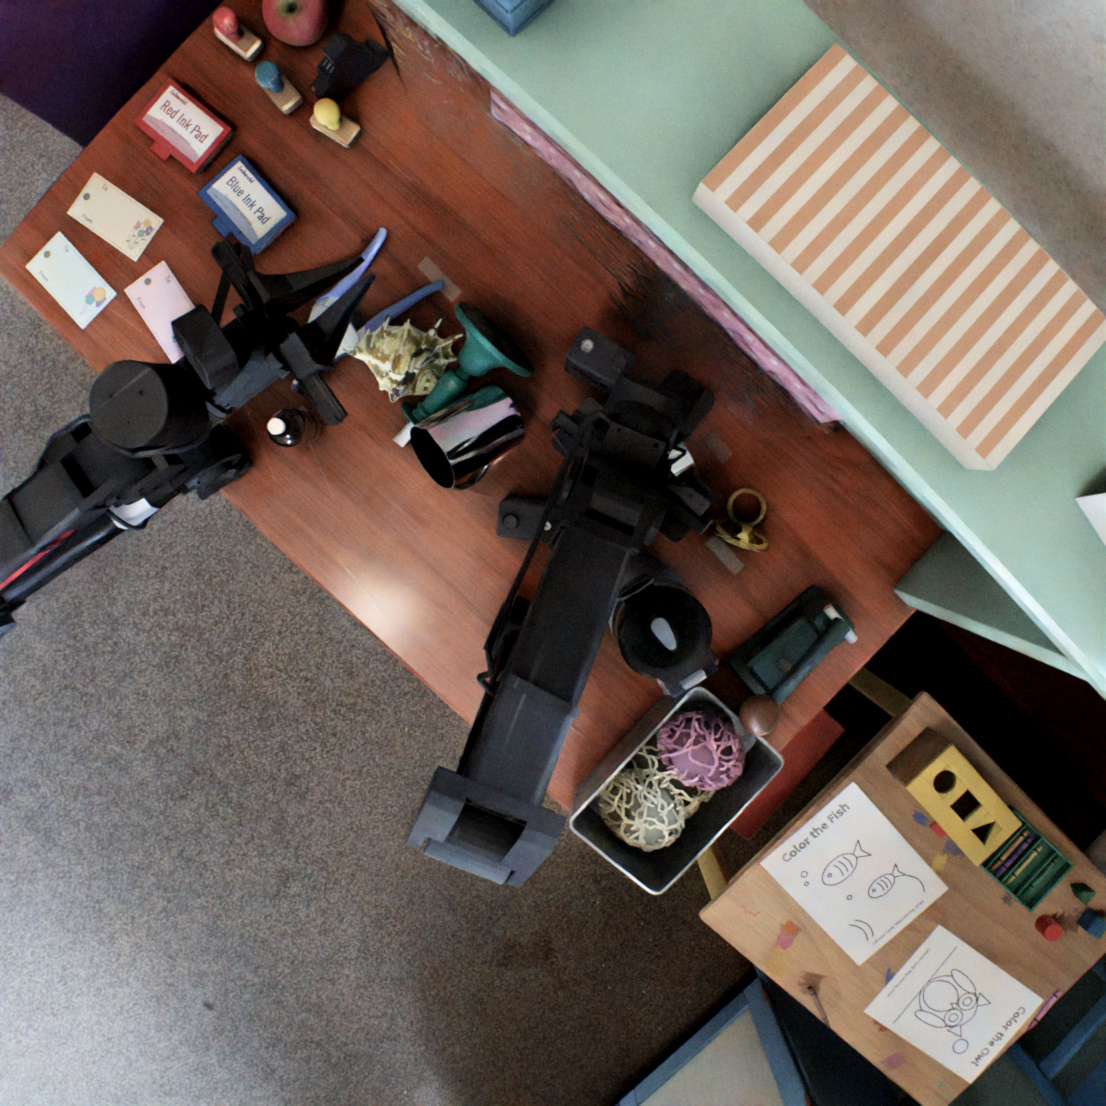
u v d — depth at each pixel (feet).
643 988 6.373
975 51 1.545
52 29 2.655
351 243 2.999
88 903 6.212
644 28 1.388
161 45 3.135
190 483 2.643
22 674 6.053
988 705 6.256
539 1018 6.374
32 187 5.761
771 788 5.276
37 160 5.746
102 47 2.896
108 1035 6.309
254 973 6.289
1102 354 1.454
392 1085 6.396
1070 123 1.504
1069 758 5.961
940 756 4.186
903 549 3.140
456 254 3.012
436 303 3.024
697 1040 6.014
